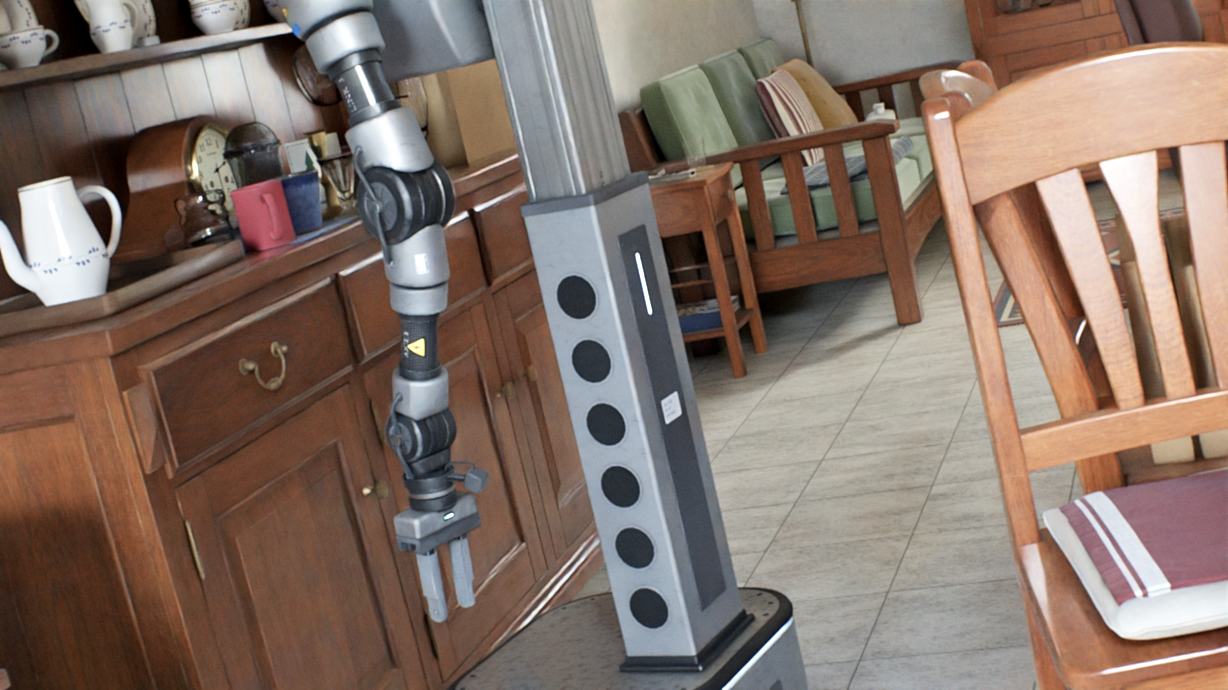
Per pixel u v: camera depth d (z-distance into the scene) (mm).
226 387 2443
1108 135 2049
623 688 2386
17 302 2546
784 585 3409
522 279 3533
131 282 2627
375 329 2881
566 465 3604
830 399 4743
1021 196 2507
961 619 3041
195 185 3065
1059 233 2053
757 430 4598
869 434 4319
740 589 2665
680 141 5618
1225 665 1640
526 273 3563
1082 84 2051
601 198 2294
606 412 2353
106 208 3055
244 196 2714
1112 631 1727
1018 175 2045
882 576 3335
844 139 5333
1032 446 2024
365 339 2844
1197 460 2169
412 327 2232
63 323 2337
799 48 7733
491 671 2561
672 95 5634
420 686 2874
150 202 3059
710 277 5594
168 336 2359
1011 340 4932
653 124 5632
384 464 2873
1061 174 2057
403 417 2272
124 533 2287
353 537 2748
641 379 2340
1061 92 2051
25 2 2869
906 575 3311
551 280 2338
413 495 2307
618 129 2384
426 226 2189
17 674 2408
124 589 2308
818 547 3582
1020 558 1981
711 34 7029
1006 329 5075
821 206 5525
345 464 2757
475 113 3619
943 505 3663
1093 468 2154
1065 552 1895
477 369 3282
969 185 2033
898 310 5425
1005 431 2019
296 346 2638
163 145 3071
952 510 3618
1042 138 2049
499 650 2640
